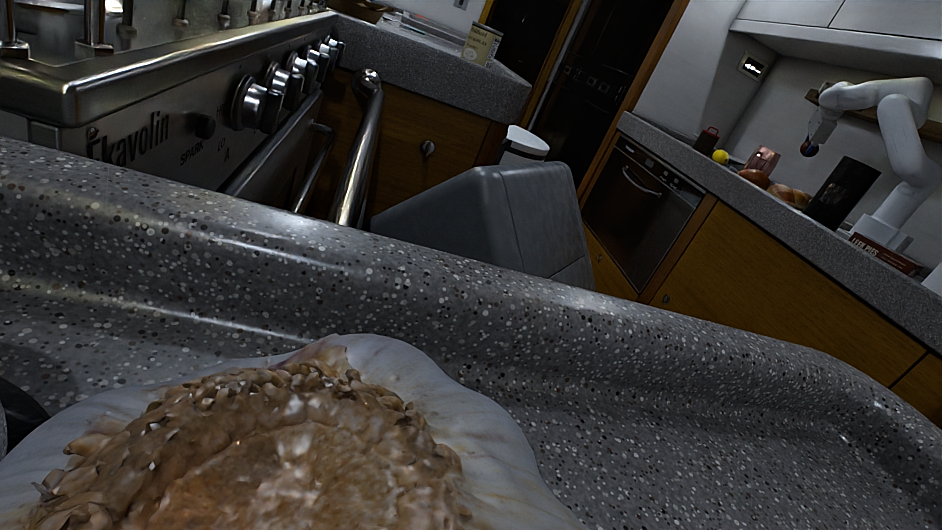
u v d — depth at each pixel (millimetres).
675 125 2151
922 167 1090
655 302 1583
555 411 149
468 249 654
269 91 361
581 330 151
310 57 580
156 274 116
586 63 2626
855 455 197
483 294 141
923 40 1158
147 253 112
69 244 108
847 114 1631
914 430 183
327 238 132
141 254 112
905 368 826
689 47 1955
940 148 1326
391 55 877
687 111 2120
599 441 144
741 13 1878
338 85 905
